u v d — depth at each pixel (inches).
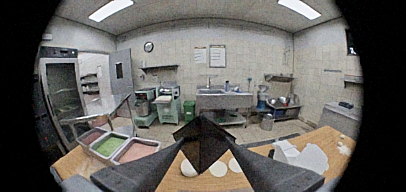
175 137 6.80
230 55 79.67
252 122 79.23
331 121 23.81
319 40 36.11
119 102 33.15
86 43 43.02
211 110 94.67
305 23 40.28
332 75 30.64
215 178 10.81
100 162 9.95
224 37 75.48
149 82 90.09
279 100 76.39
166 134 66.74
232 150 3.99
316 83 47.99
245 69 82.13
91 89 93.25
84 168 7.07
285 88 83.78
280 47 72.49
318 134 12.95
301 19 38.54
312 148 6.00
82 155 9.27
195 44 78.72
